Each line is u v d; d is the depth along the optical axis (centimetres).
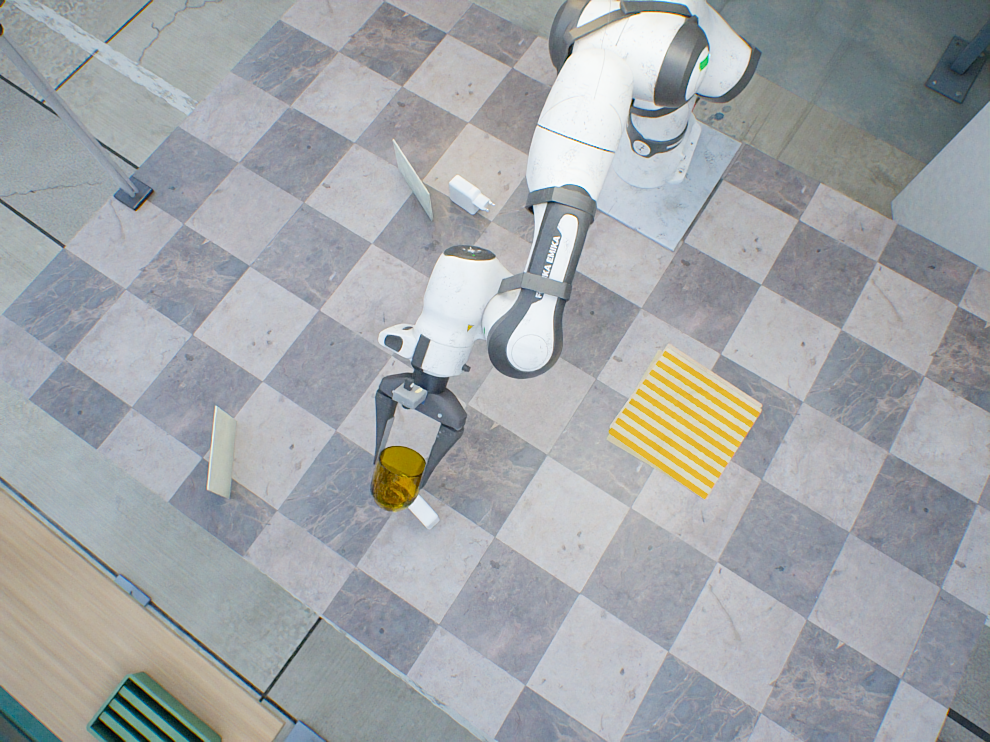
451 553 127.4
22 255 230.3
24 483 206.8
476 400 136.3
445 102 158.0
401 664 121.5
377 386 137.2
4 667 115.1
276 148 154.2
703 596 125.0
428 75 160.4
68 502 205.1
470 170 152.5
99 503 205.0
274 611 195.8
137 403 136.1
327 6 166.7
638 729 118.3
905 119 247.2
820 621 123.7
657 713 119.1
